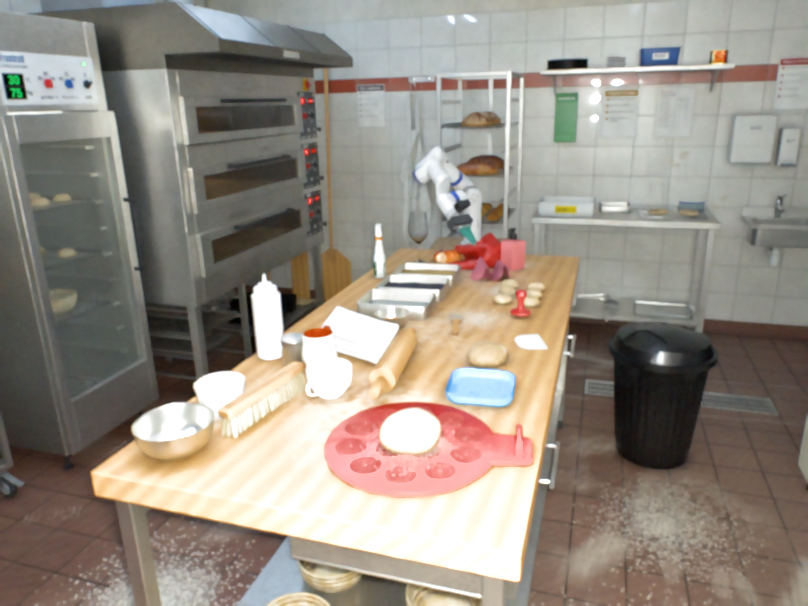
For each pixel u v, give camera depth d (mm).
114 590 2187
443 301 2347
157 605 1432
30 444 2905
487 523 1112
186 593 2166
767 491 2647
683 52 3969
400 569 1251
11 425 2906
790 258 4132
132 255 3108
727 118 4004
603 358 4032
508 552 1042
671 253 4350
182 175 3064
